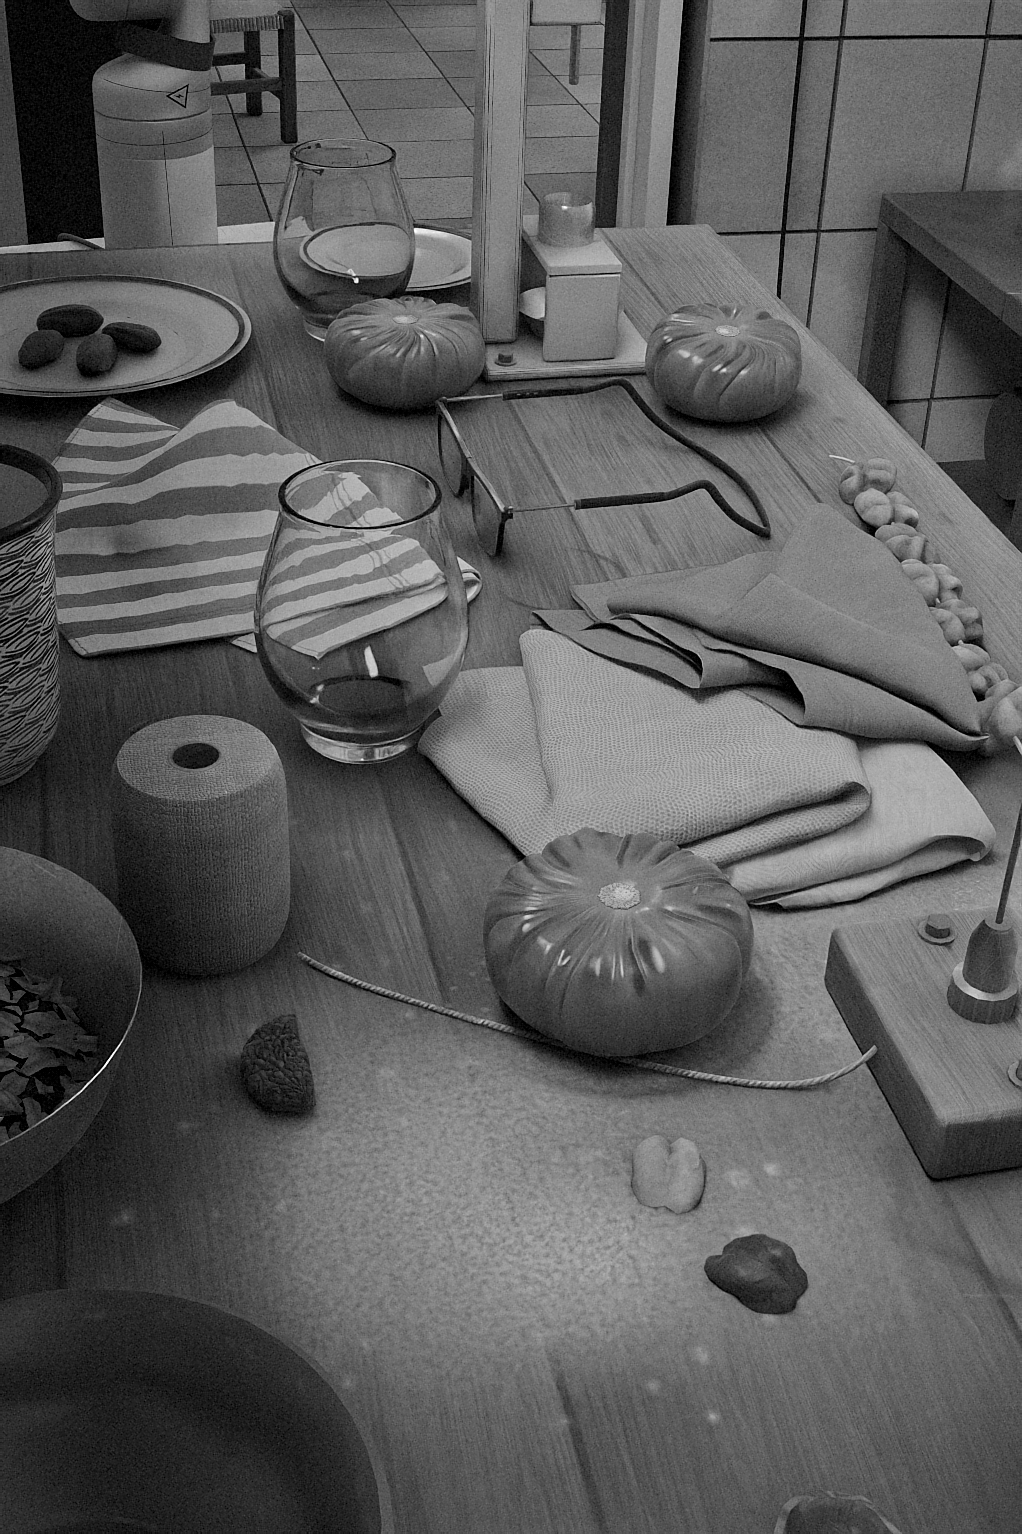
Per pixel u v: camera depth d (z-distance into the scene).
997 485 2.566
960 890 0.725
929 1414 0.522
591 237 1.136
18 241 3.020
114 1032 0.596
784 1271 0.555
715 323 1.087
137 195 1.482
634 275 1.294
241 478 0.929
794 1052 0.645
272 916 0.668
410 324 1.073
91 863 0.720
